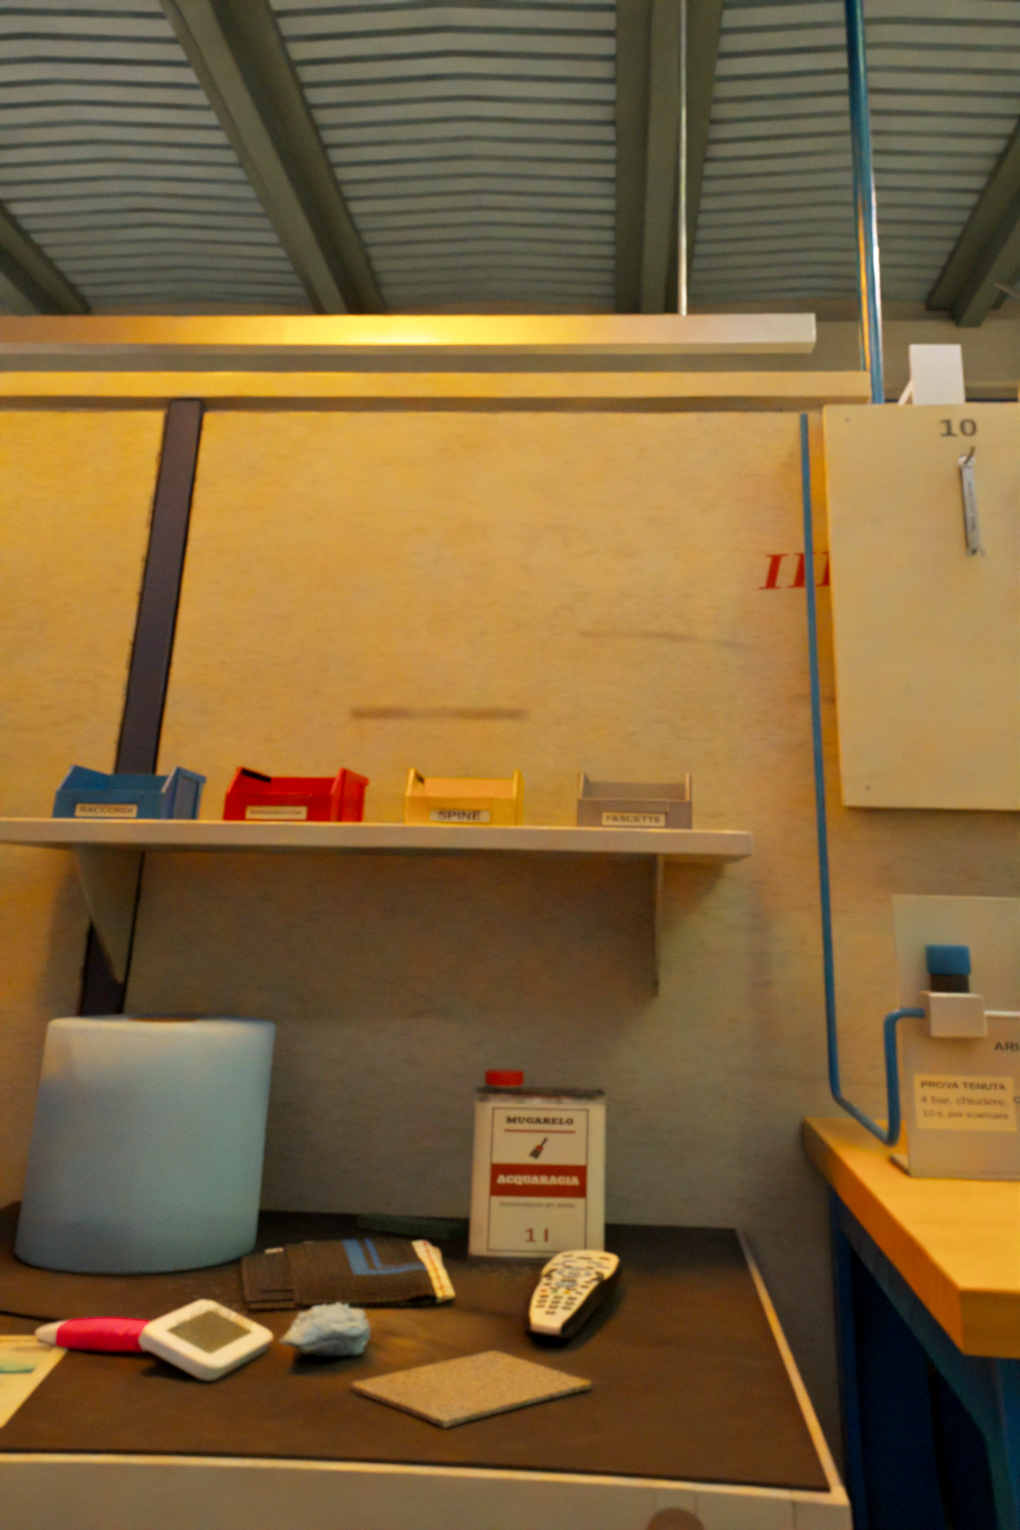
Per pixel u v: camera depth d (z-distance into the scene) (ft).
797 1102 5.031
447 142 32.193
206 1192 4.206
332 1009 5.235
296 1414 3.004
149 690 5.709
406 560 5.851
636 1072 5.097
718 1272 4.257
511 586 5.782
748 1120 5.019
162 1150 4.185
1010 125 30.759
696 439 5.970
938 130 31.161
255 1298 3.784
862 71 8.467
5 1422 2.958
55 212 35.967
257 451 6.073
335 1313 3.371
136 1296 3.850
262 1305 3.748
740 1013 5.146
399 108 30.792
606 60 28.780
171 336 9.897
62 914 5.418
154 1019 4.679
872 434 5.766
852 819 5.368
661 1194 4.951
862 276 7.978
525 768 5.509
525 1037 5.160
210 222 36.091
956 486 5.663
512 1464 2.777
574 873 5.356
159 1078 4.248
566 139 31.986
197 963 5.323
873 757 5.295
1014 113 30.551
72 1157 4.191
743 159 32.493
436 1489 2.749
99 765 5.617
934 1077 3.959
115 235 36.996
